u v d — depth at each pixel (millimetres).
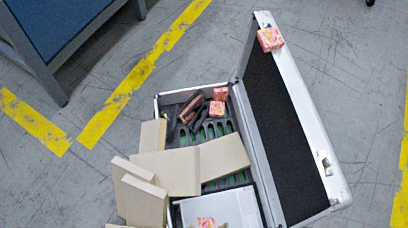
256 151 702
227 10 1157
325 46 1056
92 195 740
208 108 833
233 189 694
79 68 984
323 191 439
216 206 671
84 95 919
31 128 848
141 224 631
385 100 922
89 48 1038
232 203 675
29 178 759
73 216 707
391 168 784
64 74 969
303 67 994
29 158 792
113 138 835
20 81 953
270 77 613
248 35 668
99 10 855
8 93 923
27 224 688
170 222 614
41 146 815
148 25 1104
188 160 590
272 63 593
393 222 696
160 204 550
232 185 722
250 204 673
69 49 813
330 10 1183
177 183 592
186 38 1063
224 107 884
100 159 798
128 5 1177
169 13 1144
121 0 940
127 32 1083
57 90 830
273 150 640
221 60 1004
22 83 948
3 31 593
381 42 1084
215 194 687
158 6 1170
